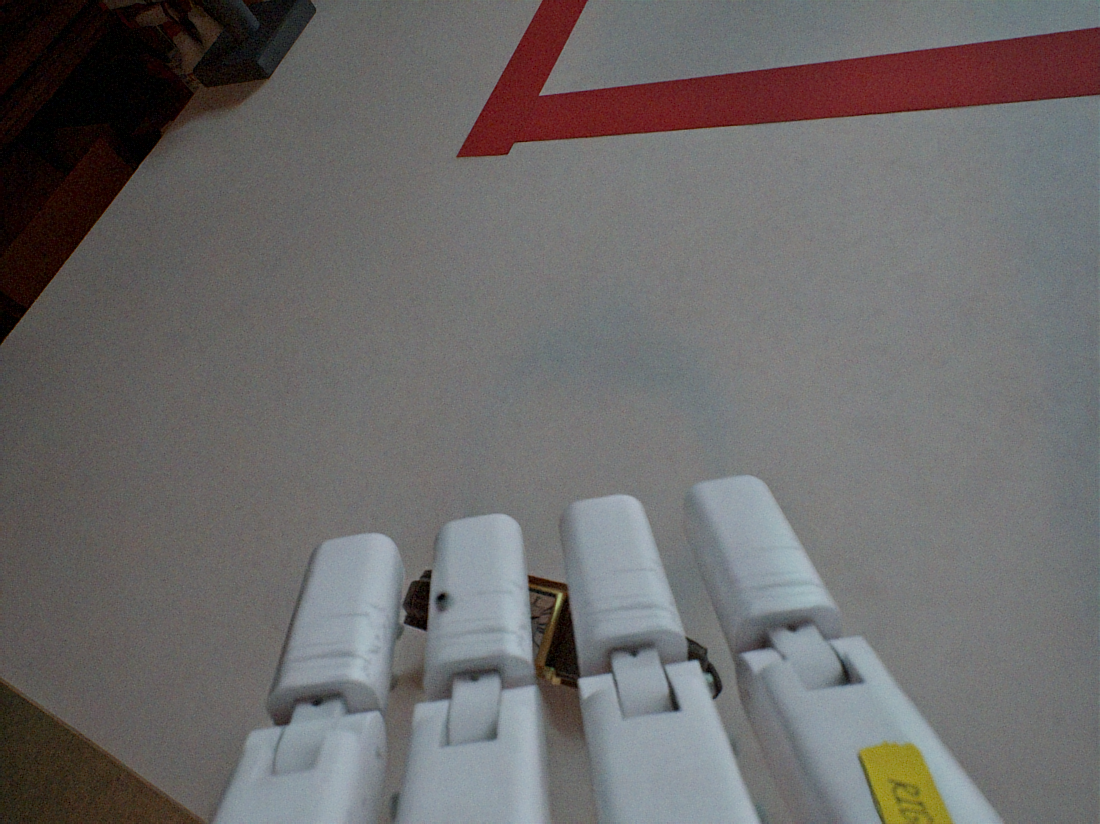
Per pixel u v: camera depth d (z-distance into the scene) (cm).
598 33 28.9
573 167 25.3
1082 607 13.1
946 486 15.0
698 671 8.2
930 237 18.1
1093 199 16.9
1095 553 13.4
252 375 26.8
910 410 16.1
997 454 15.0
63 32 175.0
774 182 21.2
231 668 20.2
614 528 10.3
